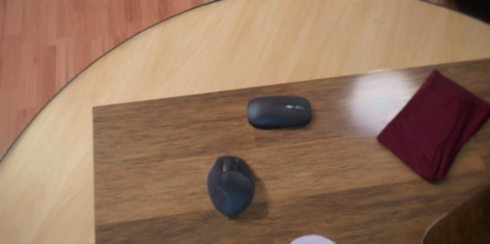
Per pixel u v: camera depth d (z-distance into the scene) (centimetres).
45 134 80.1
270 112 79.0
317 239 70.6
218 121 80.7
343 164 77.9
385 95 83.5
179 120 80.7
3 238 72.6
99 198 74.6
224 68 86.3
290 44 88.8
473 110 82.1
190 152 78.2
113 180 75.9
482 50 89.0
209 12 91.6
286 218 73.9
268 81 85.3
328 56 87.8
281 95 81.3
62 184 76.4
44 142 79.4
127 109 81.4
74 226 73.6
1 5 184.0
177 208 74.2
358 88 84.0
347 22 91.2
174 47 88.0
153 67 86.1
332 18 91.5
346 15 91.9
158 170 76.8
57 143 79.4
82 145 79.3
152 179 76.1
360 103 82.7
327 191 75.9
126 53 87.2
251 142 79.2
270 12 91.8
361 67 86.9
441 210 74.9
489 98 83.7
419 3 93.5
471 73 85.8
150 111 81.3
